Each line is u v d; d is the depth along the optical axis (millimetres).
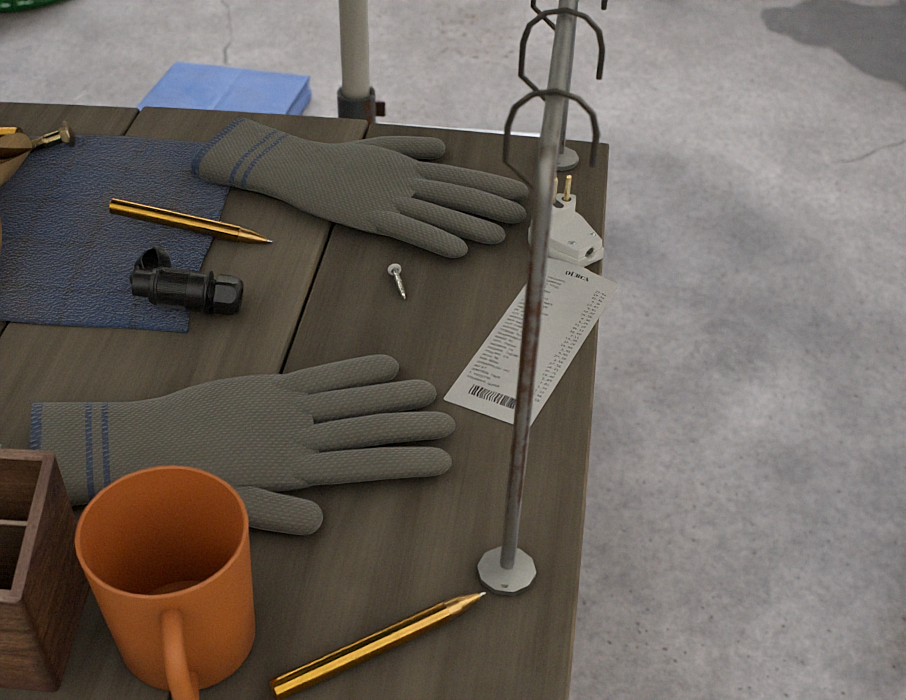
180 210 882
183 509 598
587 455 705
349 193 865
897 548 1557
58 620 590
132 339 782
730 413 1742
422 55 2521
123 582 608
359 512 676
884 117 2343
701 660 1443
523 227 863
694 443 1700
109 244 855
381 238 856
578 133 2289
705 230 2061
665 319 1893
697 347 1845
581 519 670
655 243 2035
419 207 857
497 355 765
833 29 2622
